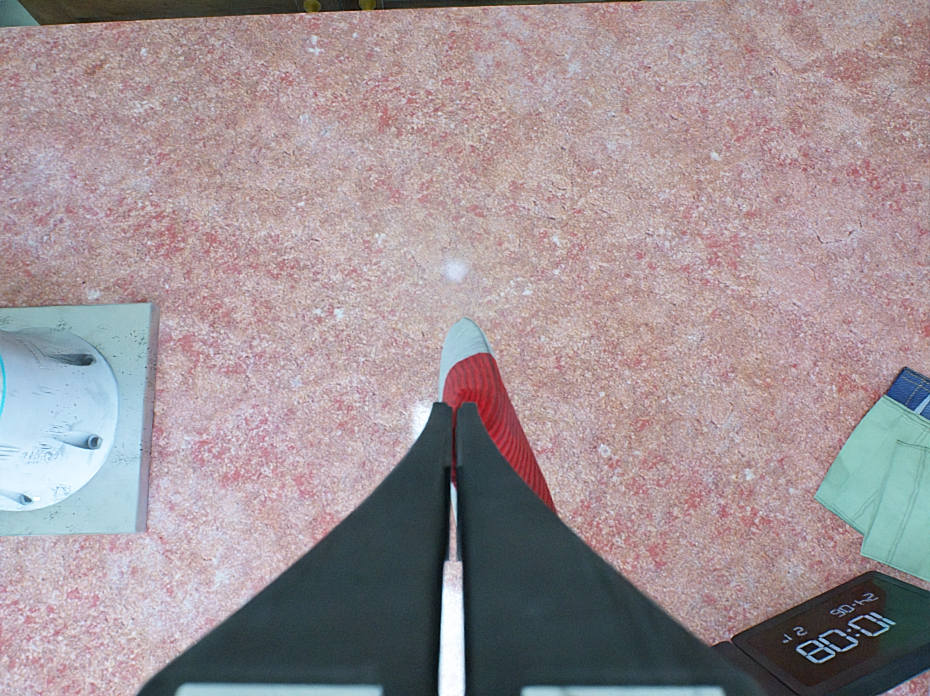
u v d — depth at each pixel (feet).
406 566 0.257
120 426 1.814
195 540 1.804
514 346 1.912
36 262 1.983
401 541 0.278
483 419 0.515
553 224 1.991
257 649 0.205
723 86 2.086
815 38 2.121
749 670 1.544
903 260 1.956
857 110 2.064
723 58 2.108
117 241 1.995
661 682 0.192
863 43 2.116
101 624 1.759
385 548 0.272
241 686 0.188
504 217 1.998
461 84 2.096
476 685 0.199
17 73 2.125
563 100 2.081
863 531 1.777
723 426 1.856
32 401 1.530
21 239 2.000
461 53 2.121
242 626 0.217
